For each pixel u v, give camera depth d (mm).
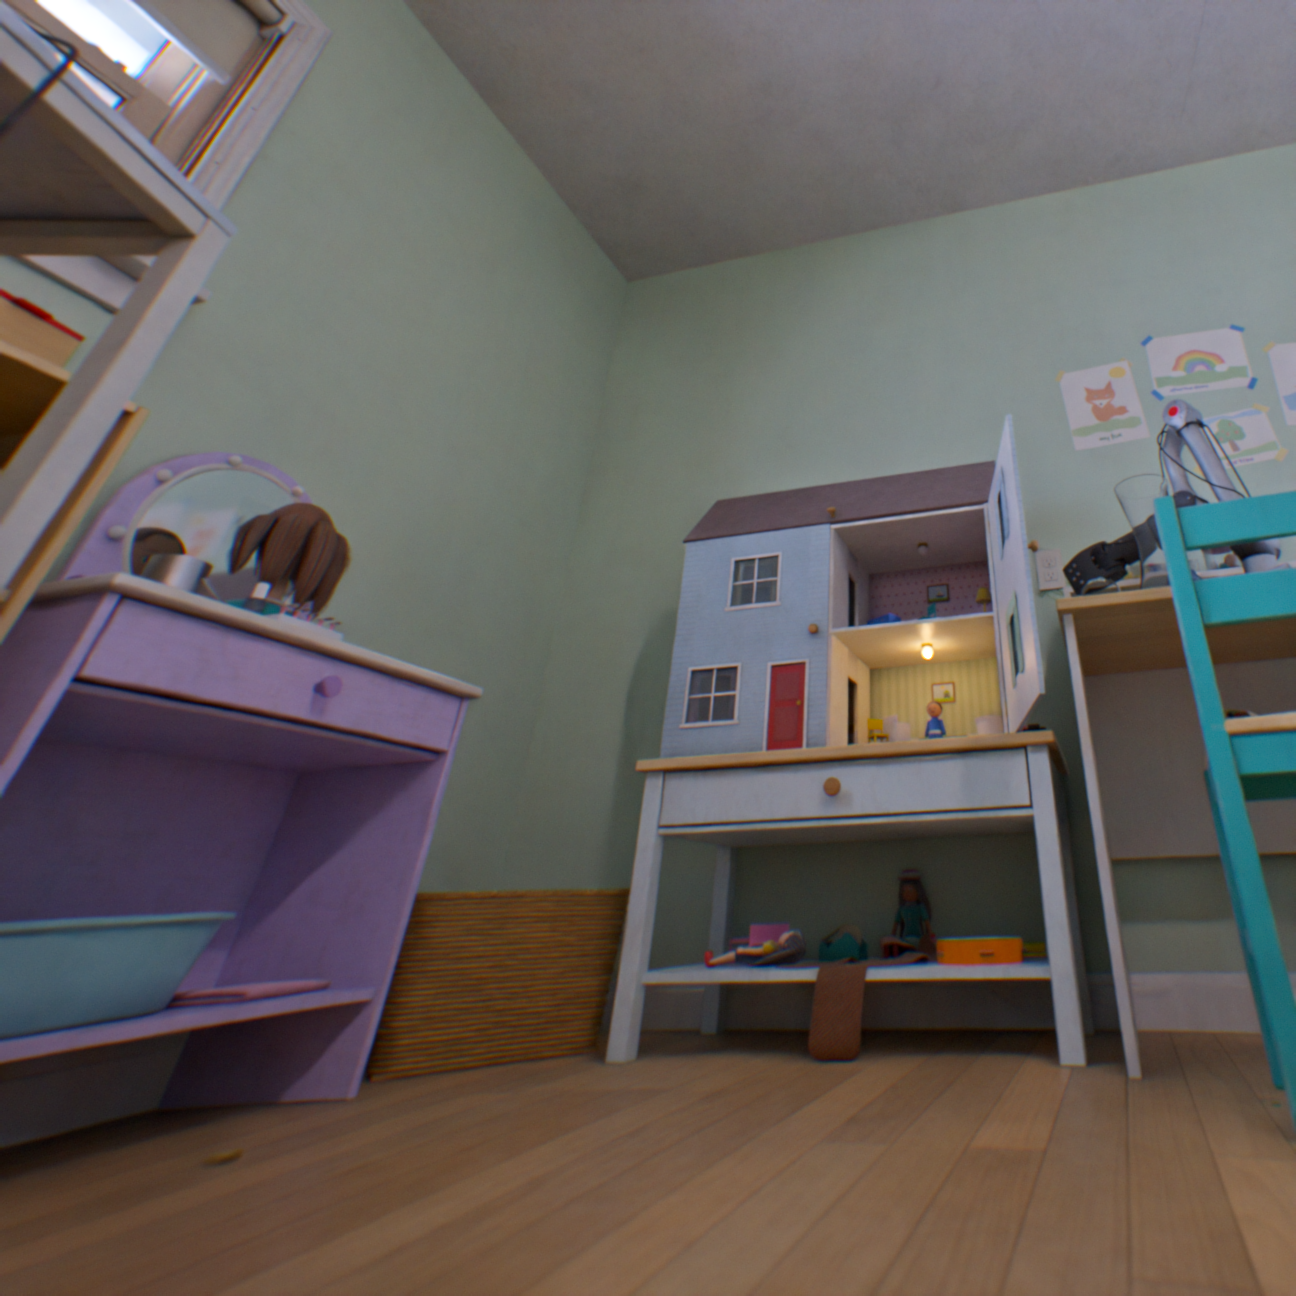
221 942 1401
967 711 1935
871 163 2719
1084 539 2142
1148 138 2655
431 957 1462
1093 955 1662
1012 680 1498
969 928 1742
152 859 1321
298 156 1811
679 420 2735
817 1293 532
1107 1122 916
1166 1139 849
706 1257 594
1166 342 2400
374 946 1348
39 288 1325
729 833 1603
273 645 1213
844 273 2904
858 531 1950
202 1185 878
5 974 958
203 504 1458
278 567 1333
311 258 1800
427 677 1455
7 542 664
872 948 1770
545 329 2610
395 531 1907
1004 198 2866
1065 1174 744
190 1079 1318
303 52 1853
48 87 674
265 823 1489
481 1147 920
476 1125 1022
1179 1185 714
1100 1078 1149
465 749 2015
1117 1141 843
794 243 3033
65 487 705
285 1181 860
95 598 1028
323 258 1830
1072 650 1473
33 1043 931
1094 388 2380
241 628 1177
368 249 1957
